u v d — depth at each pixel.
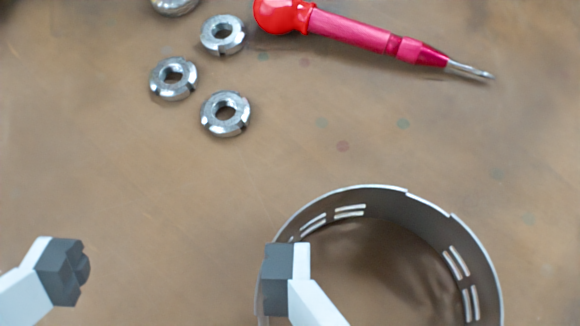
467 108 0.241
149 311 0.203
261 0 0.247
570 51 0.255
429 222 0.192
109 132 0.244
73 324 0.201
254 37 0.267
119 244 0.217
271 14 0.246
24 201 0.228
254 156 0.234
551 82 0.247
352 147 0.234
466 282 0.191
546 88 0.245
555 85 0.246
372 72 0.254
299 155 0.234
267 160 0.233
